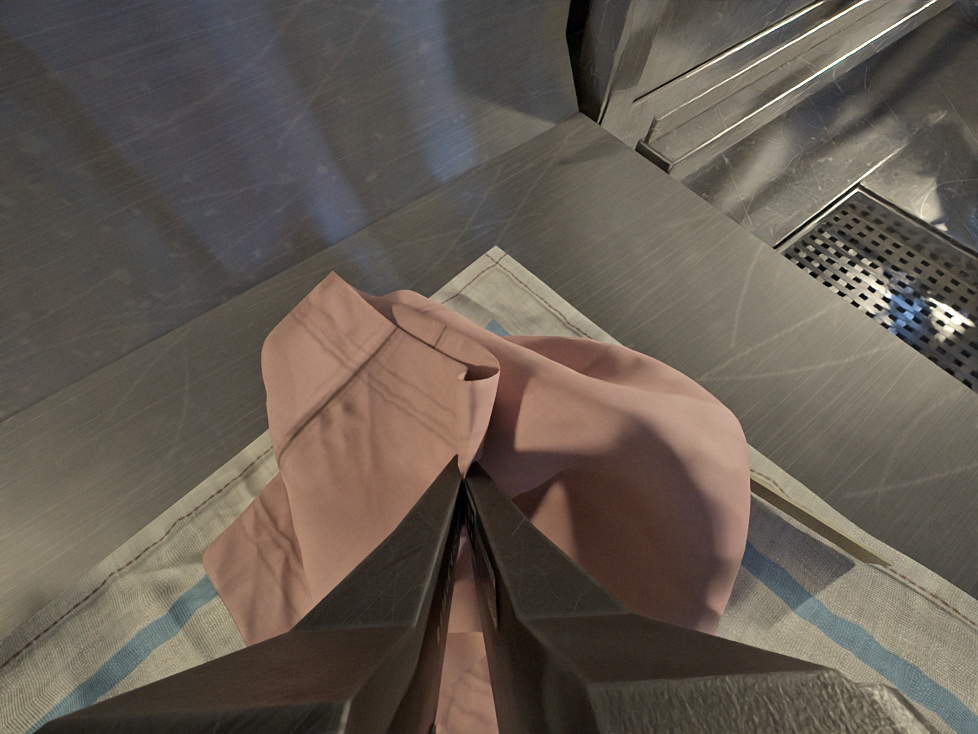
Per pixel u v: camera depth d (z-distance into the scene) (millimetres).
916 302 308
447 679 97
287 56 128
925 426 132
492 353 112
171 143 126
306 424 119
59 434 139
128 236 139
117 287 143
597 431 86
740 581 113
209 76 119
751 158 355
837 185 337
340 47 135
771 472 126
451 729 97
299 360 127
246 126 136
